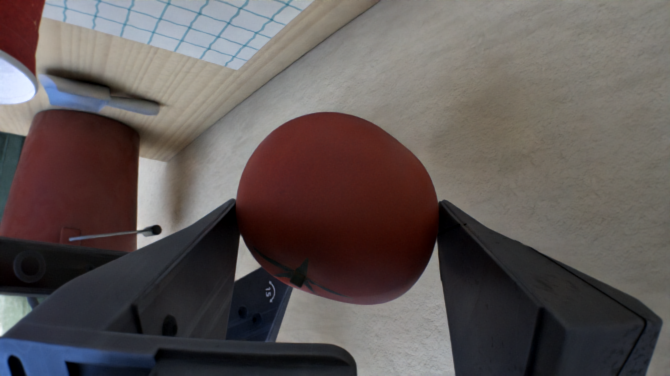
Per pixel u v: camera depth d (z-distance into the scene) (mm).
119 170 539
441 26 229
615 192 141
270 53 361
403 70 252
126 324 69
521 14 185
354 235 109
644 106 135
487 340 94
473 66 206
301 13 299
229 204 131
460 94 211
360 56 292
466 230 110
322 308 283
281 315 172
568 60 163
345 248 110
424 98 233
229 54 363
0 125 577
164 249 95
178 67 391
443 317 198
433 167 220
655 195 128
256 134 425
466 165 202
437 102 224
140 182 1024
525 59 181
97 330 62
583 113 155
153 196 842
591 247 145
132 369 60
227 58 370
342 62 311
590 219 147
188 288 95
